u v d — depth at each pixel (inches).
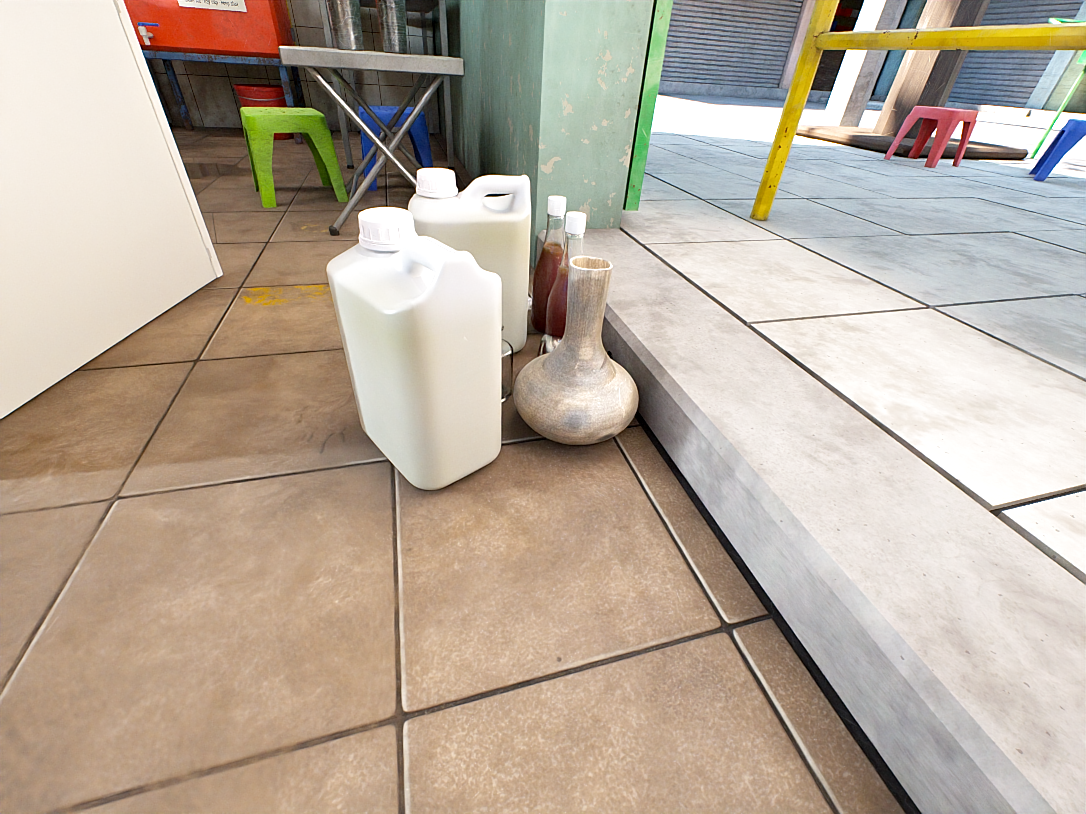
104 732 13.69
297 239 49.02
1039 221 59.50
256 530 19.64
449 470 21.04
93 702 14.22
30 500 20.21
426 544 19.59
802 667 16.39
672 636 17.02
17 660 15.18
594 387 22.99
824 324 30.50
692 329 28.56
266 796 12.74
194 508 20.36
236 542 19.11
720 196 60.00
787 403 22.67
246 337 32.30
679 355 25.86
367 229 18.58
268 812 12.48
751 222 50.62
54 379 26.54
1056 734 11.57
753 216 51.49
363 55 41.04
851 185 72.10
